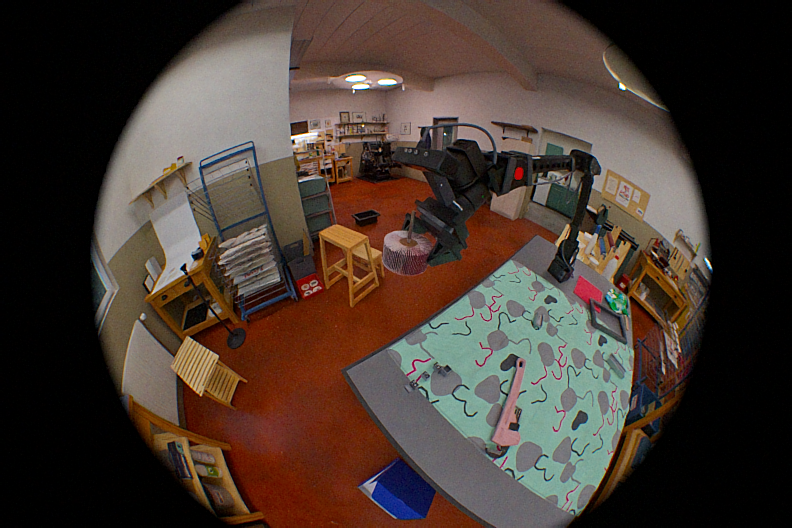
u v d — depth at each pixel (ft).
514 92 7.413
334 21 2.652
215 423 1.969
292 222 6.335
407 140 17.574
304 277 6.251
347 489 1.743
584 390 0.940
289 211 6.043
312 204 7.446
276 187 5.272
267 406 2.893
